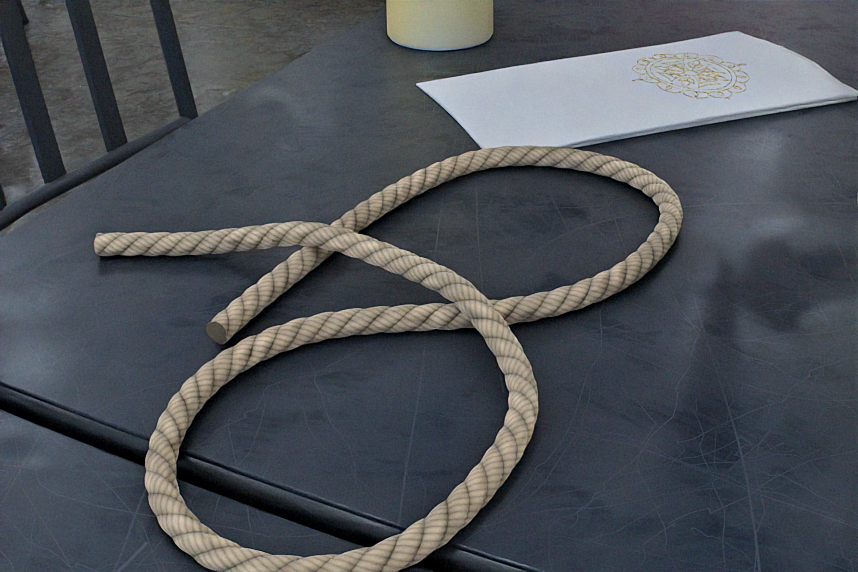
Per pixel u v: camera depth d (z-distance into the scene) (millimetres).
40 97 963
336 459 380
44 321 459
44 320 460
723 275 481
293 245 511
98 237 500
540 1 837
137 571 334
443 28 729
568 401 406
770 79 673
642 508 355
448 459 379
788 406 399
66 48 3105
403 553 328
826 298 463
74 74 2906
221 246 495
